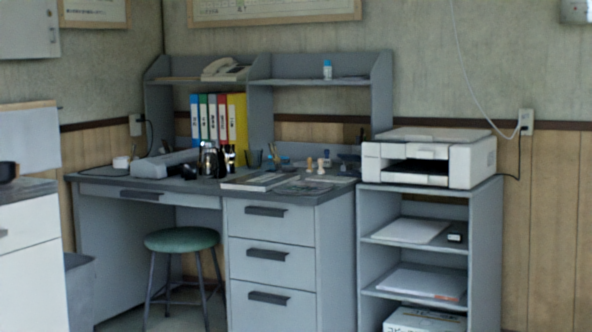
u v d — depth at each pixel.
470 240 2.363
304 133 3.118
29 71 2.770
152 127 3.327
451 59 2.740
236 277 2.570
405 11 2.804
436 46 2.762
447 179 2.388
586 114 2.523
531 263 2.699
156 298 3.451
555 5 2.521
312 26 3.022
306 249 2.399
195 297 3.451
